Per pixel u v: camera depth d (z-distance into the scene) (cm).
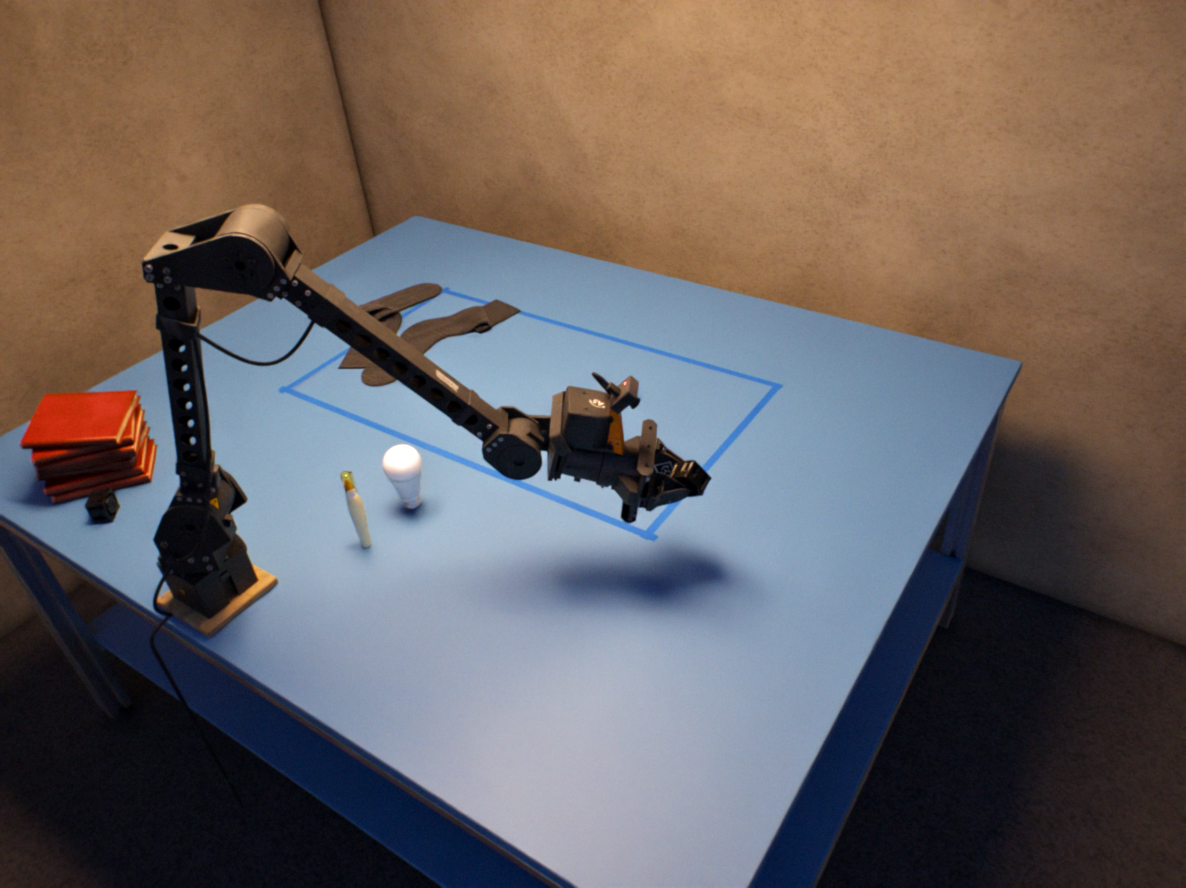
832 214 187.8
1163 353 165.2
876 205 181.3
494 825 96.9
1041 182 161.4
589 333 179.6
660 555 128.3
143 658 178.5
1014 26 150.7
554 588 124.3
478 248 214.8
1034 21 148.7
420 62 230.0
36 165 192.5
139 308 221.2
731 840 94.0
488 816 97.7
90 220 205.3
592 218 225.4
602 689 110.3
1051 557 202.3
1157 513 182.5
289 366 176.0
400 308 191.8
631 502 113.6
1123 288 163.1
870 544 127.7
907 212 178.4
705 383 162.9
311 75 242.5
